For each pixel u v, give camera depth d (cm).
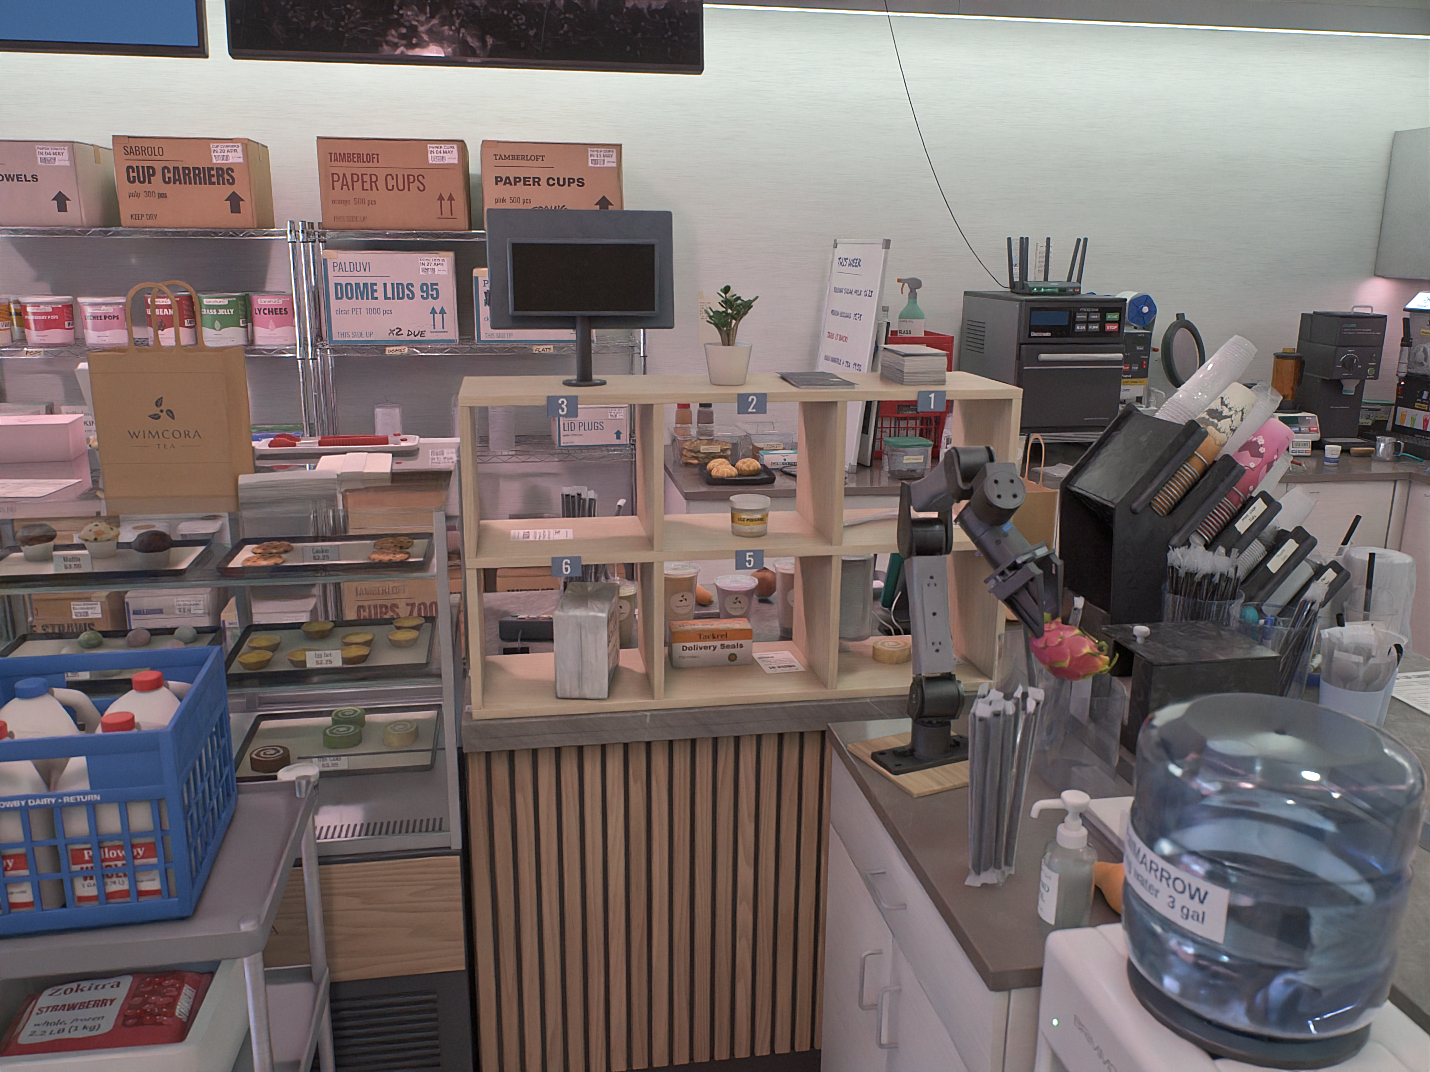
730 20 452.8
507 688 217.2
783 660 232.6
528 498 485.4
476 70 441.7
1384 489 447.3
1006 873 157.4
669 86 454.9
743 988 233.2
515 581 447.5
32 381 441.9
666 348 479.9
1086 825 173.8
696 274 474.6
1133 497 226.9
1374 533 451.4
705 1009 232.9
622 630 245.8
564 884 220.9
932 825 173.4
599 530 220.3
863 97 468.6
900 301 491.9
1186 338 502.9
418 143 403.2
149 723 159.1
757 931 230.9
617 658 227.4
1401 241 508.4
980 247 492.0
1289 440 233.4
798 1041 238.6
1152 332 483.9
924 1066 166.8
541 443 480.7
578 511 269.9
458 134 446.2
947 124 477.0
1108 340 441.8
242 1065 179.6
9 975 146.3
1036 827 173.1
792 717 216.1
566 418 444.2
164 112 427.2
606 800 219.5
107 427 200.8
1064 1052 131.0
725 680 222.1
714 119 460.9
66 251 433.0
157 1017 170.6
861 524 226.9
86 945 147.1
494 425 438.1
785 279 481.3
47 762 159.3
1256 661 191.2
